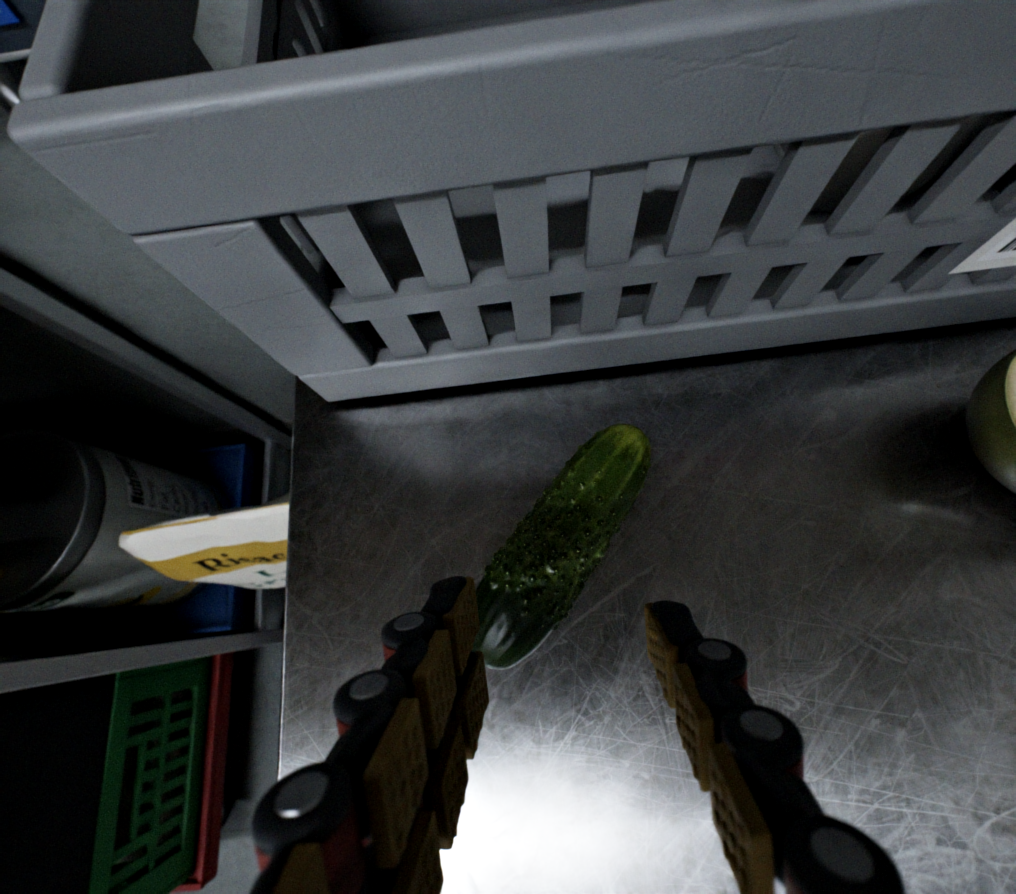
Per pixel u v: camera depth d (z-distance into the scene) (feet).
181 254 0.492
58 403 3.204
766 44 0.352
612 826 0.661
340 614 0.775
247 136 0.380
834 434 0.800
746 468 0.795
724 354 0.859
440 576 0.781
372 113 0.372
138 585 2.776
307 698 0.741
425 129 0.389
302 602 0.786
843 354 0.841
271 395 3.423
